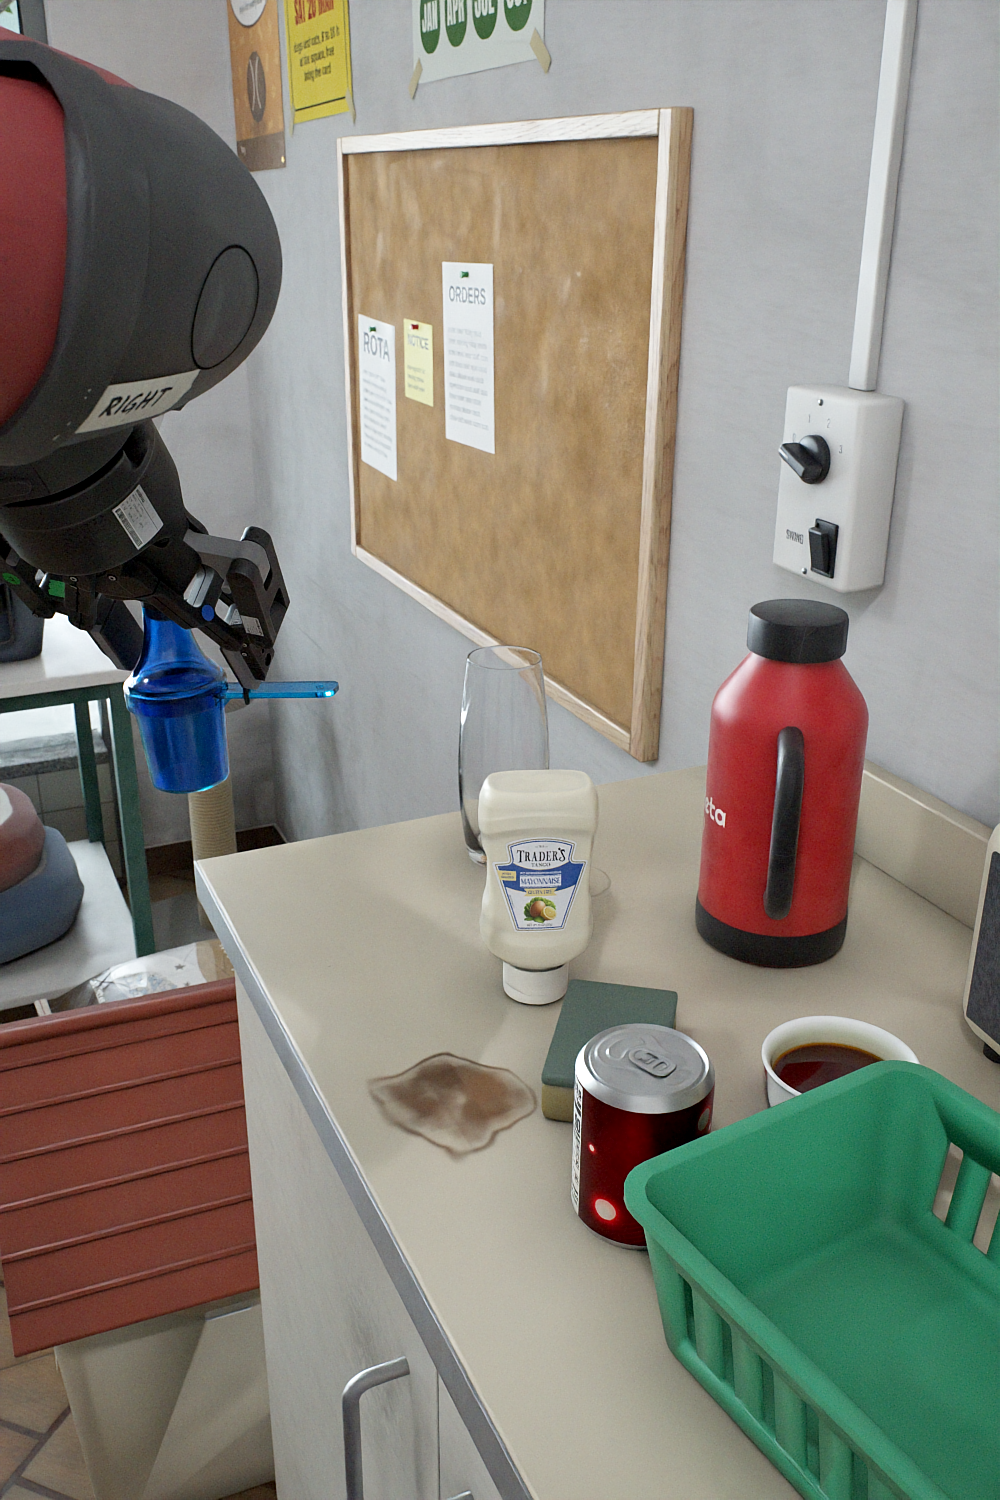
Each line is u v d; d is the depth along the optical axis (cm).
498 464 157.6
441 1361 61.7
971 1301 62.1
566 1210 68.1
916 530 96.8
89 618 62.7
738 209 110.2
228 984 168.6
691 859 103.4
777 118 103.9
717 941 90.2
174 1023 151.9
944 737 97.4
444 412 170.1
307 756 264.4
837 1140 63.8
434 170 161.4
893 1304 62.0
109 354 30.4
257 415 259.3
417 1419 76.1
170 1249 136.4
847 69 96.0
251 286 34.9
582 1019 78.0
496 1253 65.4
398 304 178.9
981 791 94.8
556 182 134.5
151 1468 146.2
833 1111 63.3
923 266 92.2
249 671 64.2
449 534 174.9
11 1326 129.2
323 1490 106.3
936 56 88.2
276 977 88.1
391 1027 82.9
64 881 231.9
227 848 258.0
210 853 257.0
